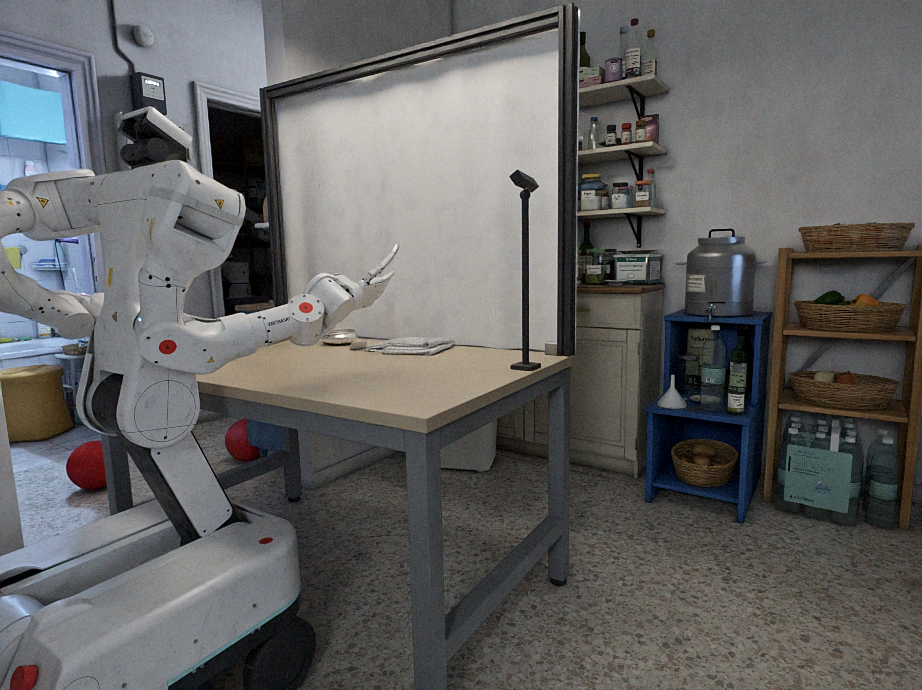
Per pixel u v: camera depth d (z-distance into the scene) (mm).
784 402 2186
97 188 1182
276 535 1273
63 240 3645
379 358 1637
